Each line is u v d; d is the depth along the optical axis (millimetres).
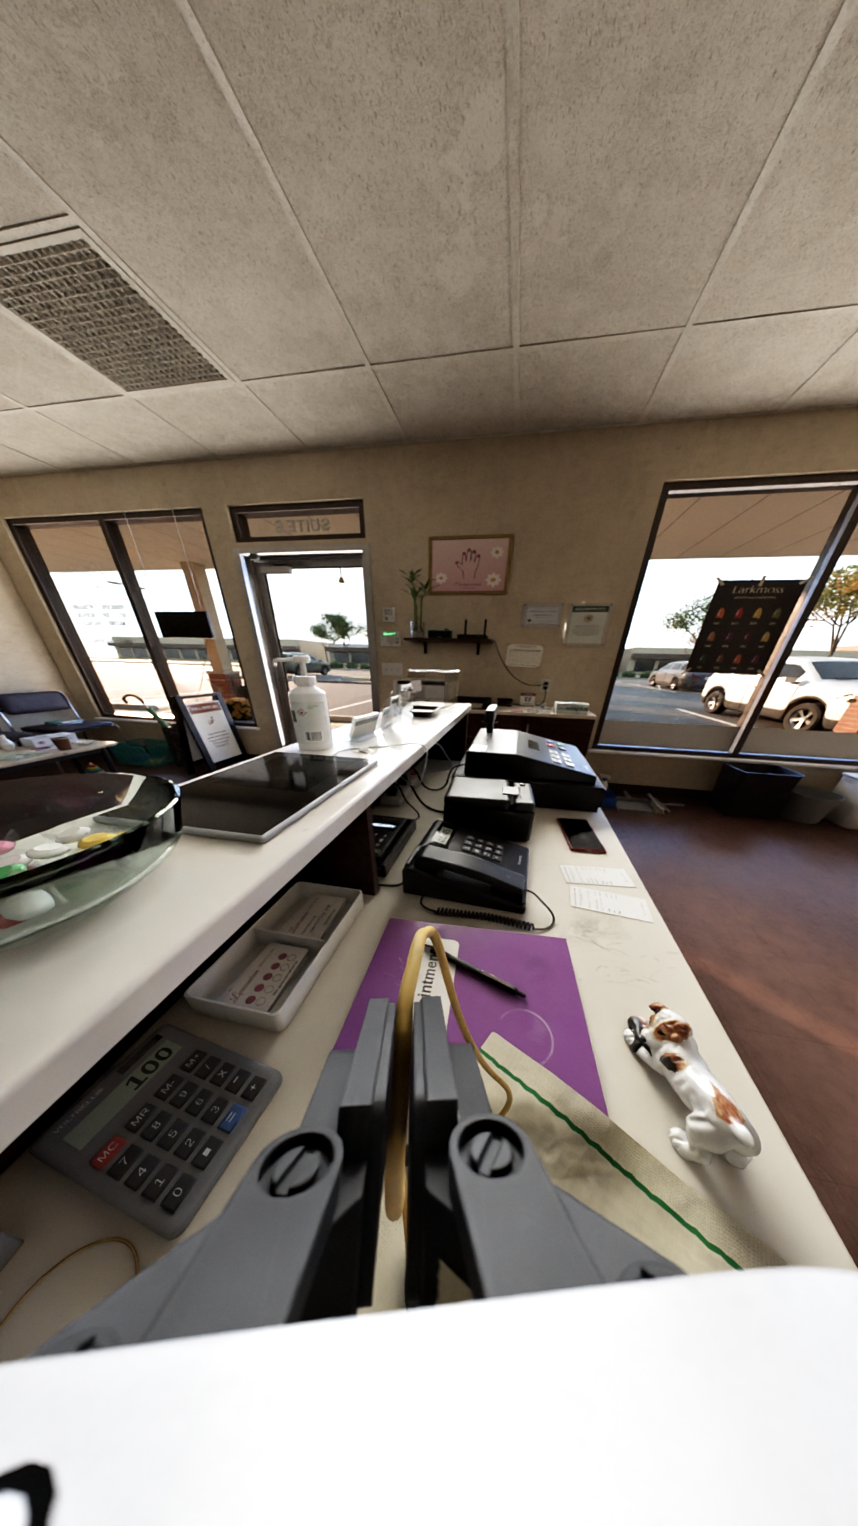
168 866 235
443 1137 52
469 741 2249
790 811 2222
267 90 721
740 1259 217
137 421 1762
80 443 1962
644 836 1977
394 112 745
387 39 658
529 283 1076
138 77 710
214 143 799
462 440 1834
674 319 1174
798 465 1654
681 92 711
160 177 857
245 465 2069
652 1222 230
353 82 708
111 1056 312
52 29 657
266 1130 272
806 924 1323
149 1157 246
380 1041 69
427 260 1019
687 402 1538
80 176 860
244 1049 327
